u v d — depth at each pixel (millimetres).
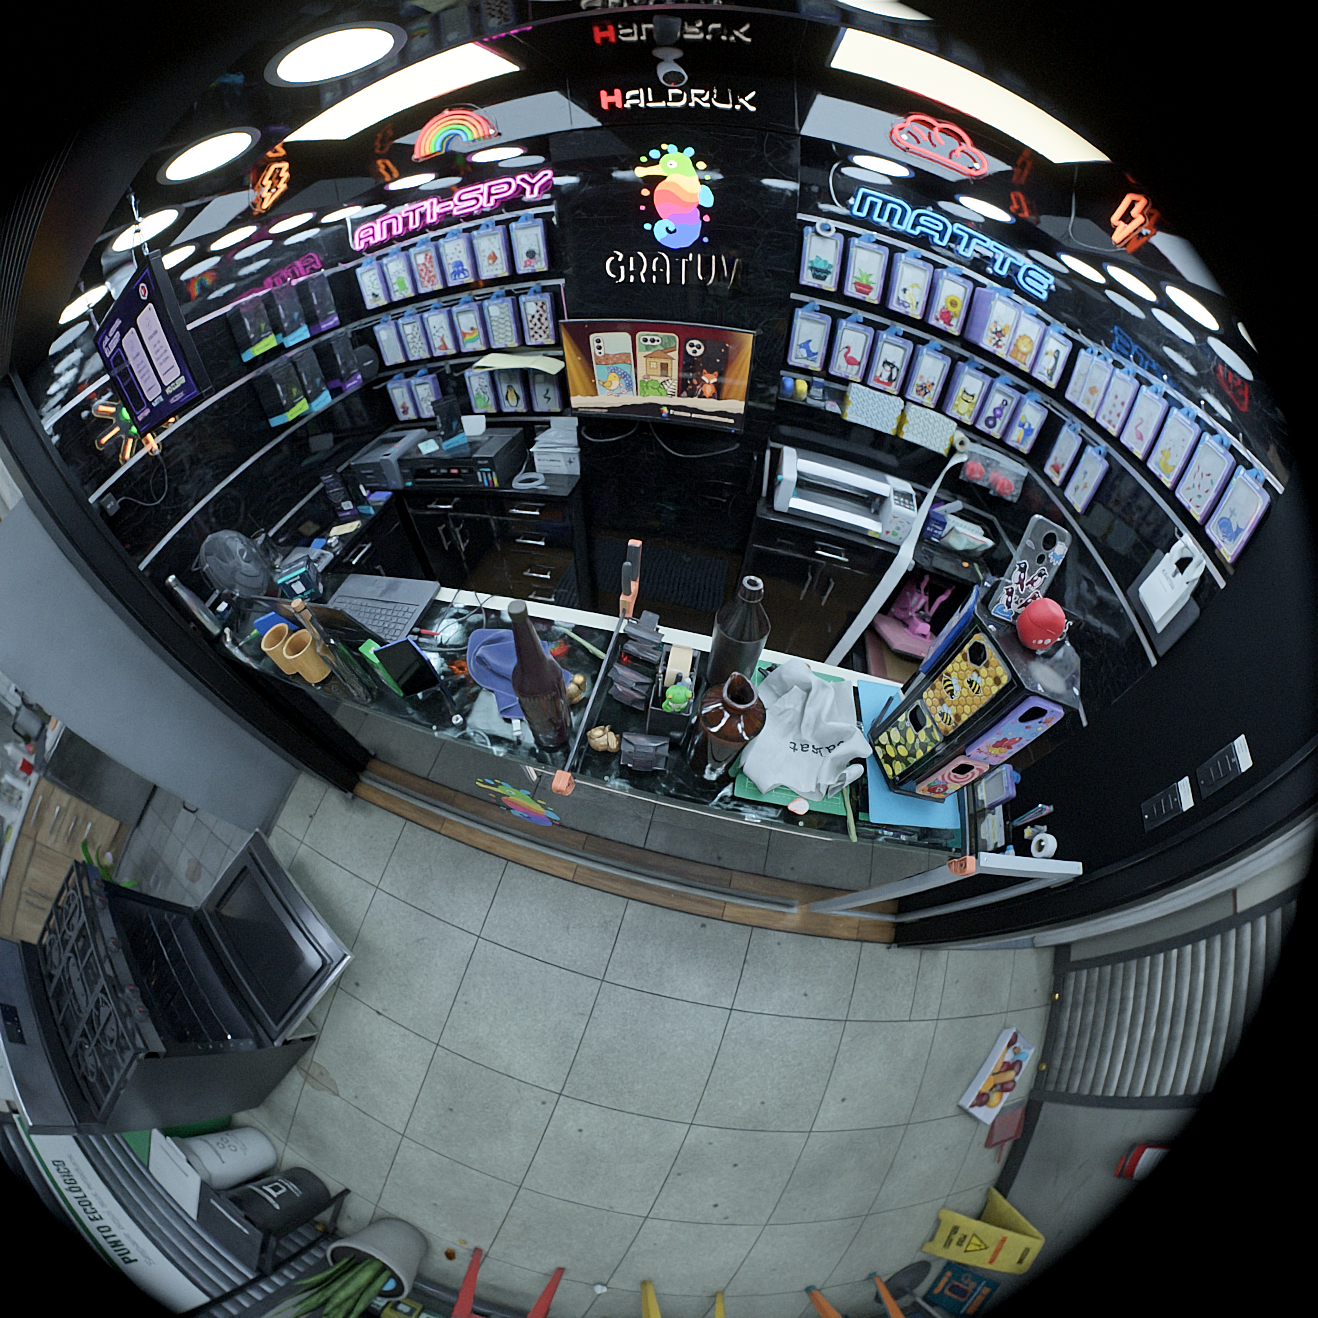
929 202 343
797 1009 1133
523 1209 713
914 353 786
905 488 1090
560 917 1438
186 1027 799
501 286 1053
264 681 1056
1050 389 567
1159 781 285
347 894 1498
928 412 897
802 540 1314
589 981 1292
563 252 790
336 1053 1089
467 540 1775
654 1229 626
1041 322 399
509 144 496
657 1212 682
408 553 1842
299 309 862
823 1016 1095
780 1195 645
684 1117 945
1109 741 478
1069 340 382
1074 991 639
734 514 1412
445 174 652
